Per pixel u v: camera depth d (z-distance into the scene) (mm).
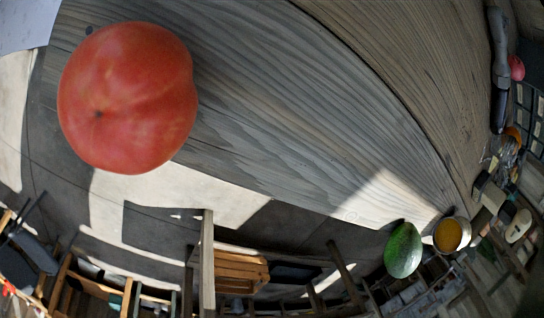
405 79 154
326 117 163
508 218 209
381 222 273
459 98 177
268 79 138
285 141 168
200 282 905
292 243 1740
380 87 155
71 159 925
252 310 2164
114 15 87
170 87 76
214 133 153
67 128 59
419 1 109
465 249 738
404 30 127
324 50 132
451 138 212
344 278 1502
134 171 83
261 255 1385
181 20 104
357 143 183
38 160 835
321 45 130
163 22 101
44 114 713
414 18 120
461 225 290
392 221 282
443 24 122
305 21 118
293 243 1747
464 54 142
